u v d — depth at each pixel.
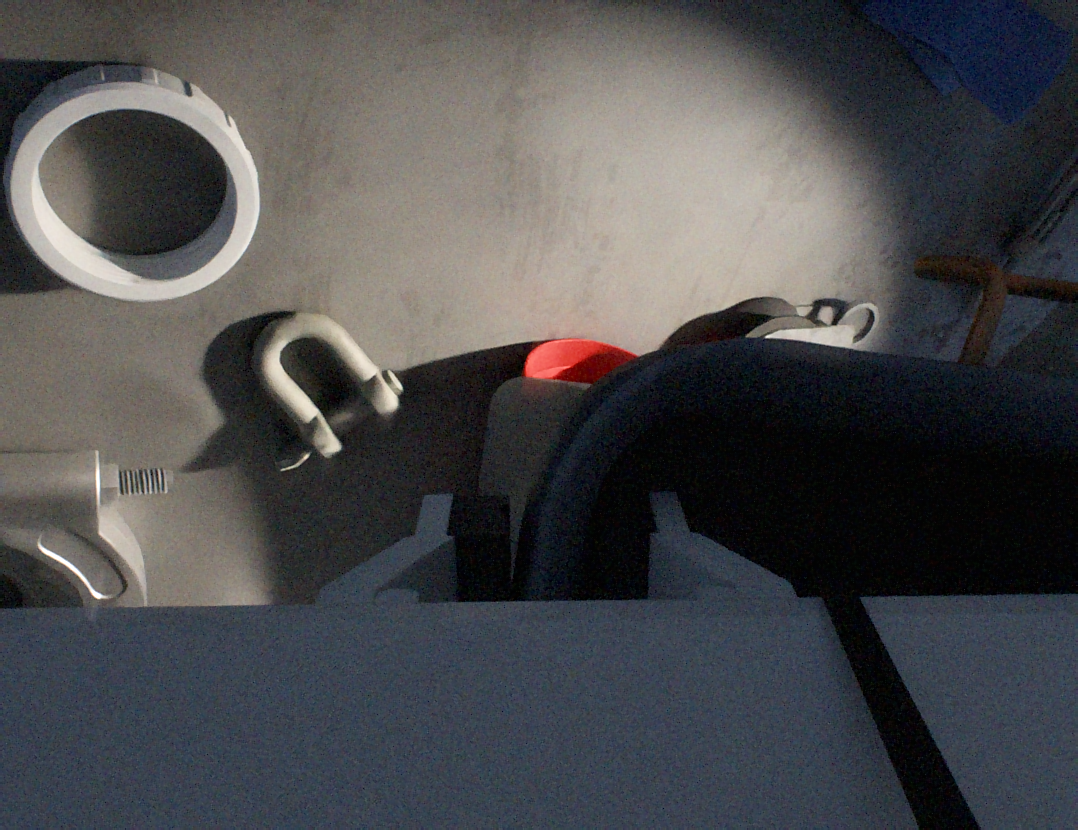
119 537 0.428
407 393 0.467
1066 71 0.510
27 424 0.398
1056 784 0.081
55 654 0.099
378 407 0.432
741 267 0.503
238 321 0.408
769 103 0.447
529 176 0.421
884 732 0.078
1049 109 0.522
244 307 0.405
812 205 0.497
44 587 0.429
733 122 0.446
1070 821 0.077
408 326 0.443
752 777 0.082
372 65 0.365
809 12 0.426
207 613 0.107
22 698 0.093
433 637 0.102
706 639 0.101
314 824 0.078
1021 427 0.161
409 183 0.400
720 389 0.141
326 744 0.086
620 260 0.469
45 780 0.082
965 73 0.426
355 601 0.122
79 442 0.413
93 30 0.322
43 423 0.401
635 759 0.084
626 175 0.440
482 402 0.489
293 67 0.354
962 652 0.098
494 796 0.080
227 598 0.502
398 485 0.501
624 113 0.420
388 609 0.108
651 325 0.503
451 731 0.088
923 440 0.176
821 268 0.527
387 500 0.504
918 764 0.073
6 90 0.322
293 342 0.424
